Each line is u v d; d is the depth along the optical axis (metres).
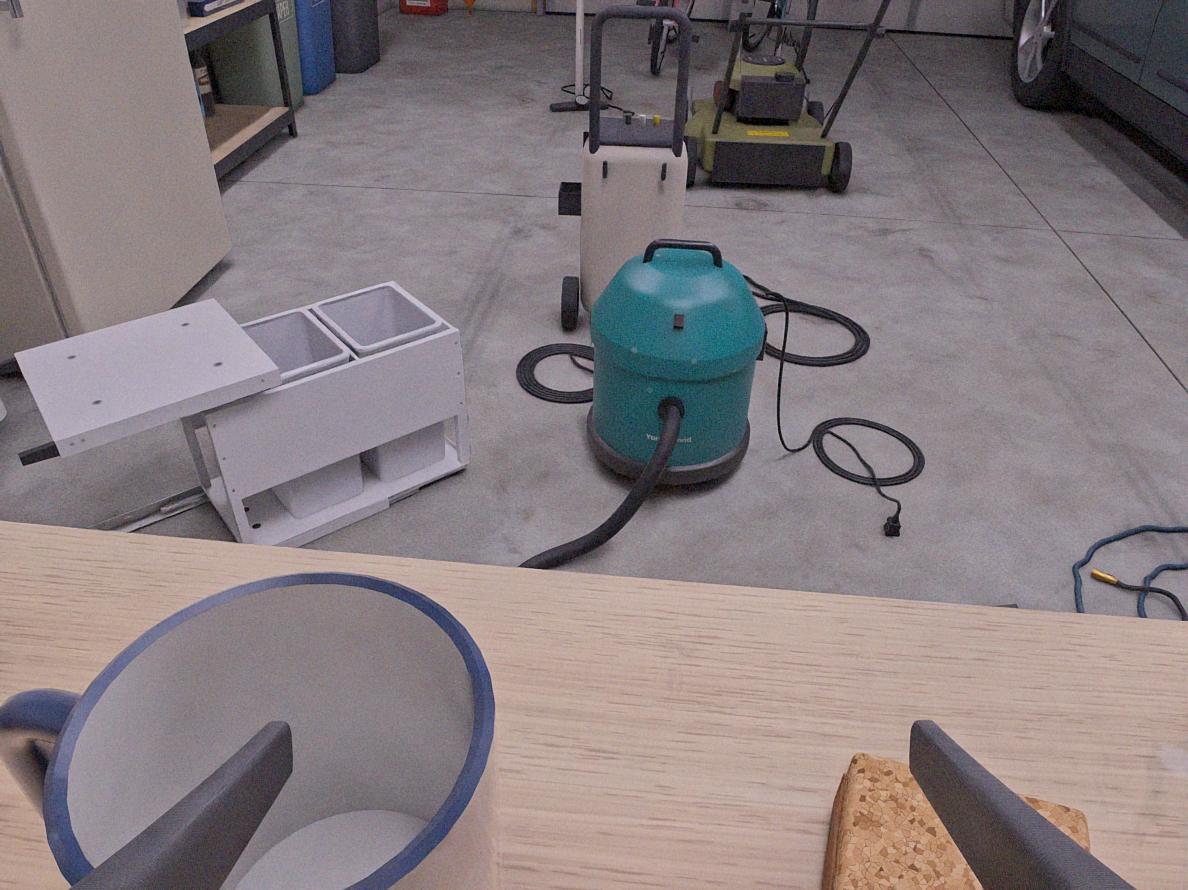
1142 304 2.598
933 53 5.322
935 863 0.212
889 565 1.661
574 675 0.292
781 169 3.185
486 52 4.978
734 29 2.584
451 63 4.747
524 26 5.596
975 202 3.245
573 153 3.558
